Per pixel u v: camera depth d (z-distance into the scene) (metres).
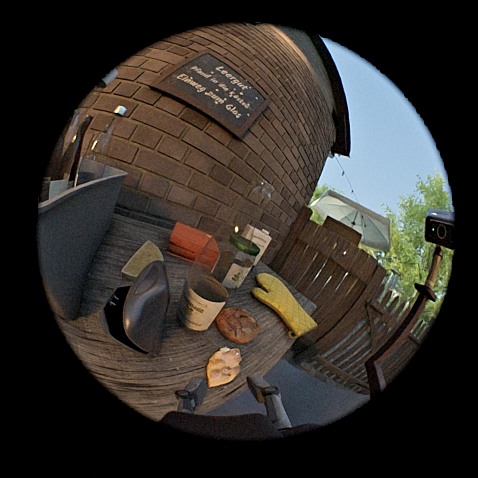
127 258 0.179
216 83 0.216
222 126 0.376
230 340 0.158
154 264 0.086
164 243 0.333
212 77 0.185
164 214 0.430
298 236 1.117
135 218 0.346
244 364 0.114
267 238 0.467
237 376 0.087
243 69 0.201
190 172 0.421
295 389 0.073
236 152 0.493
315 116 0.643
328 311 0.761
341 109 0.711
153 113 0.190
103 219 0.129
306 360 0.646
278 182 0.756
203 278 0.172
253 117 0.406
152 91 0.115
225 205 0.607
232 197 0.603
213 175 0.489
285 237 1.157
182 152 0.357
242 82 0.254
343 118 0.769
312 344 0.688
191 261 0.333
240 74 0.213
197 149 0.390
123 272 0.125
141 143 0.234
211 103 0.278
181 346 0.104
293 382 0.094
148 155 0.278
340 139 1.122
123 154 0.205
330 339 0.602
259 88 0.306
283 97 0.413
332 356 0.501
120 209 0.286
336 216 3.102
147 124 0.206
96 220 0.095
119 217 0.260
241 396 0.059
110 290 0.092
